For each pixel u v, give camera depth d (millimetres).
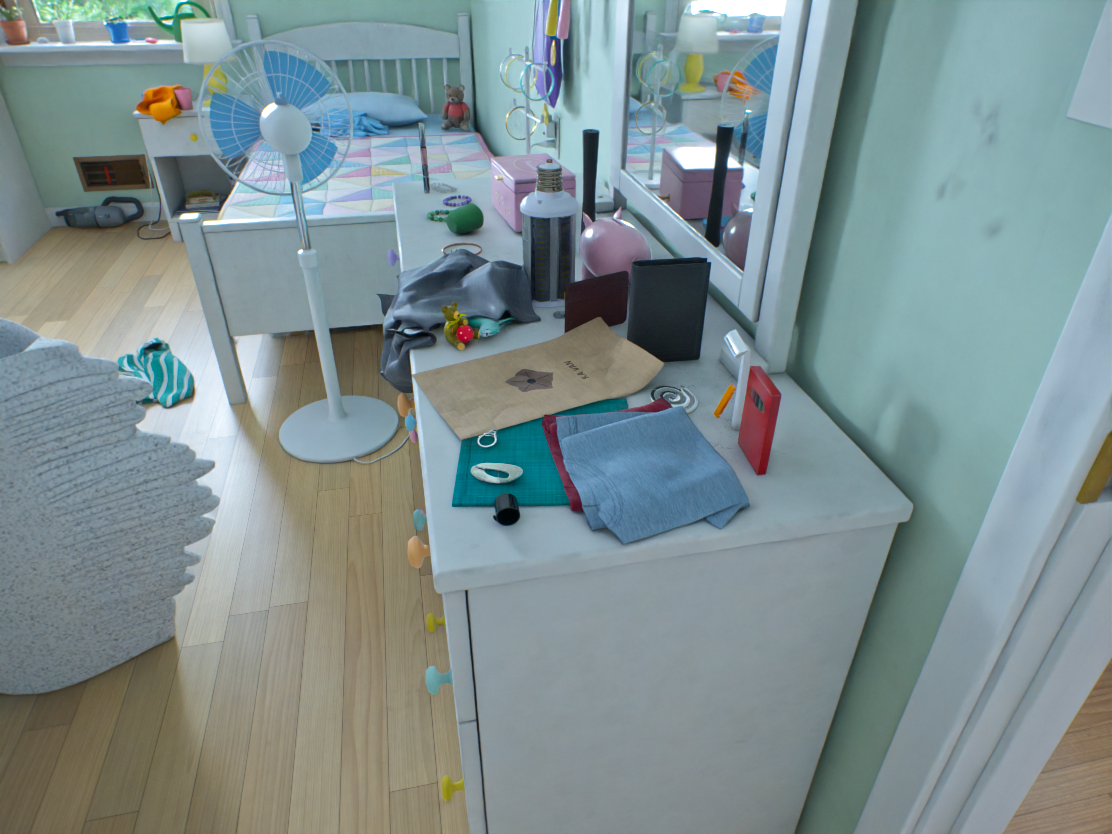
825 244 832
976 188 607
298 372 2513
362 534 1829
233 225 2054
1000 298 595
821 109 734
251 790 1276
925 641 736
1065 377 526
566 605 680
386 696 1437
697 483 682
